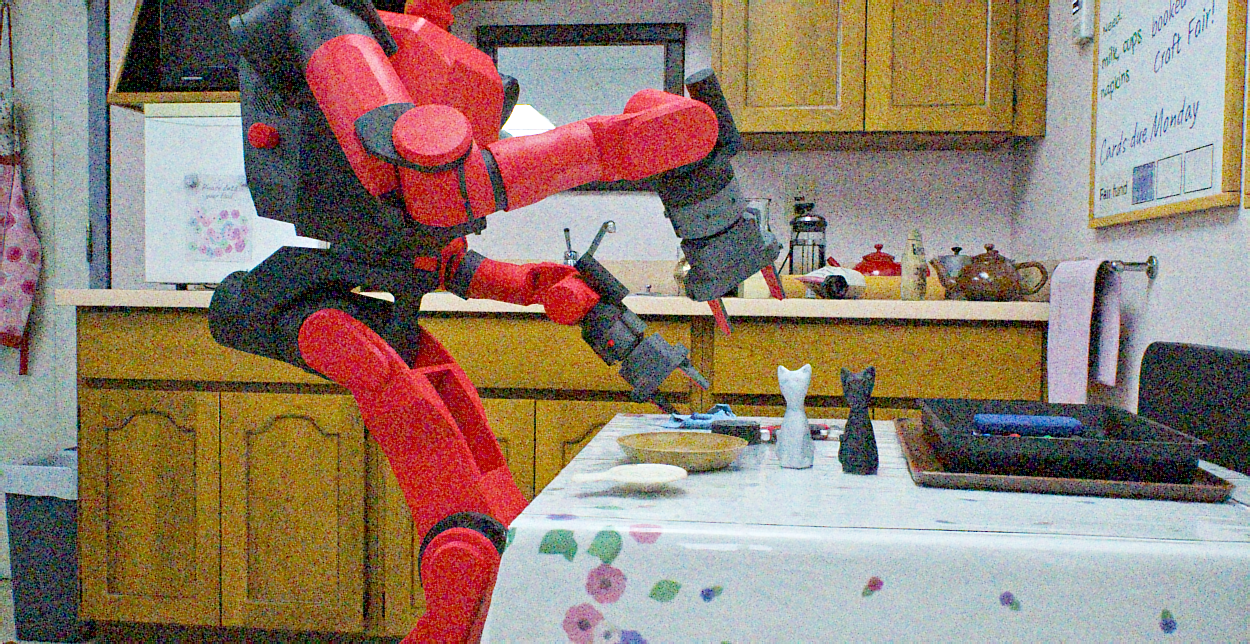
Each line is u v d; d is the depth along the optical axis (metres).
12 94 3.036
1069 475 1.007
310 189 1.303
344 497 2.374
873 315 2.198
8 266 2.996
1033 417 1.259
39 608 2.609
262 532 2.409
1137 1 1.867
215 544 2.414
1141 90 1.841
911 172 2.794
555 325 2.302
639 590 0.826
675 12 2.849
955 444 1.028
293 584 2.405
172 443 2.425
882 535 0.811
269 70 1.130
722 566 0.818
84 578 2.455
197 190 2.480
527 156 1.023
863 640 0.804
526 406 2.316
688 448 1.185
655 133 1.039
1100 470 1.000
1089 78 2.164
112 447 2.443
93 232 3.056
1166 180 1.726
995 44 2.448
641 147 1.038
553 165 1.033
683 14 2.846
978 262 2.310
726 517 0.867
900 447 1.268
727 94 2.525
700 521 0.851
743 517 0.868
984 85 2.463
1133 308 1.903
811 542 0.810
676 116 1.042
